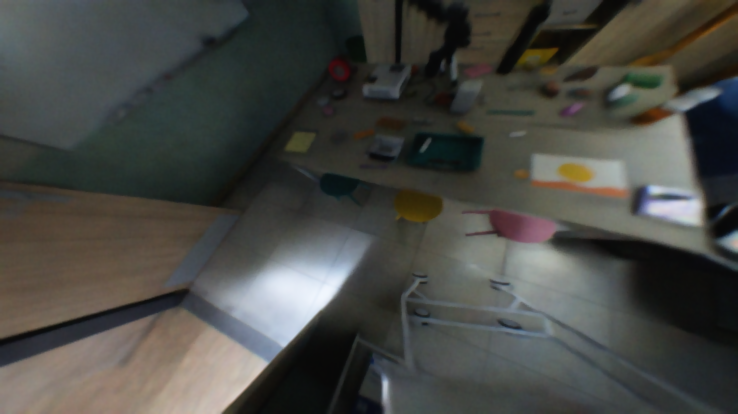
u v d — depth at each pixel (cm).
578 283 102.6
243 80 152.5
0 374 81.0
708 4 103.5
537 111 77.1
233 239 153.6
